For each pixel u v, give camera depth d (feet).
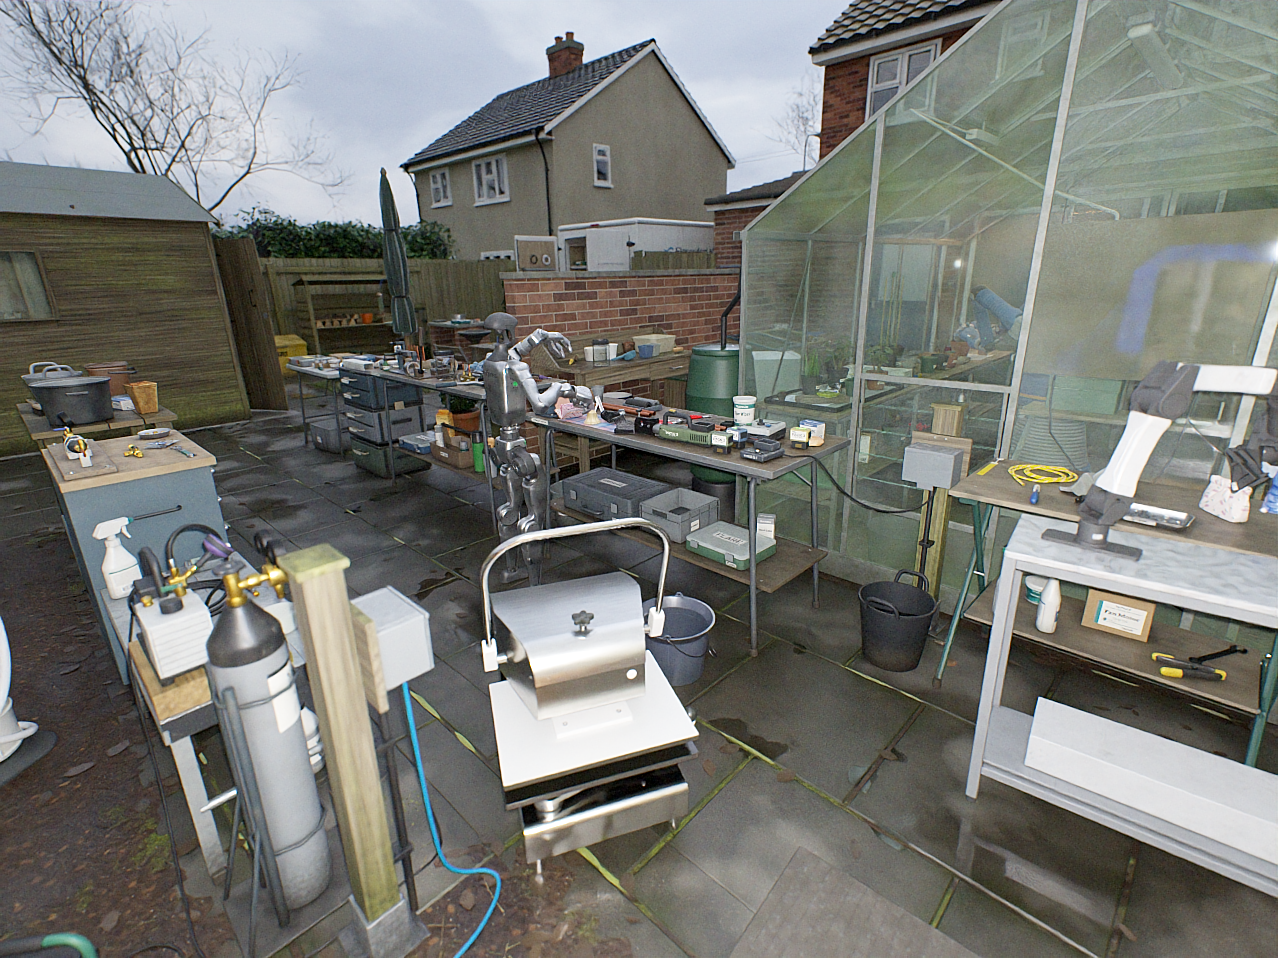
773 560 8.583
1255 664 6.231
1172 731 6.733
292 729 4.677
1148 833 5.052
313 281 32.573
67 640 8.883
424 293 35.126
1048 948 4.643
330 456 17.723
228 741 4.750
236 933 4.844
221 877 5.261
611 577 6.550
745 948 4.628
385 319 34.990
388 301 36.586
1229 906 4.945
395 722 7.068
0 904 5.188
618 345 16.592
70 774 6.471
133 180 22.191
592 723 5.454
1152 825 5.058
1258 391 4.709
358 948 4.713
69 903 5.166
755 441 7.684
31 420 10.563
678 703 5.744
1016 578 5.980
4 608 9.827
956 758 6.389
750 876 5.195
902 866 5.263
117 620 6.190
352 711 4.110
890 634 7.546
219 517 7.669
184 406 21.036
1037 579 7.443
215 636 4.313
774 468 7.214
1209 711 7.019
